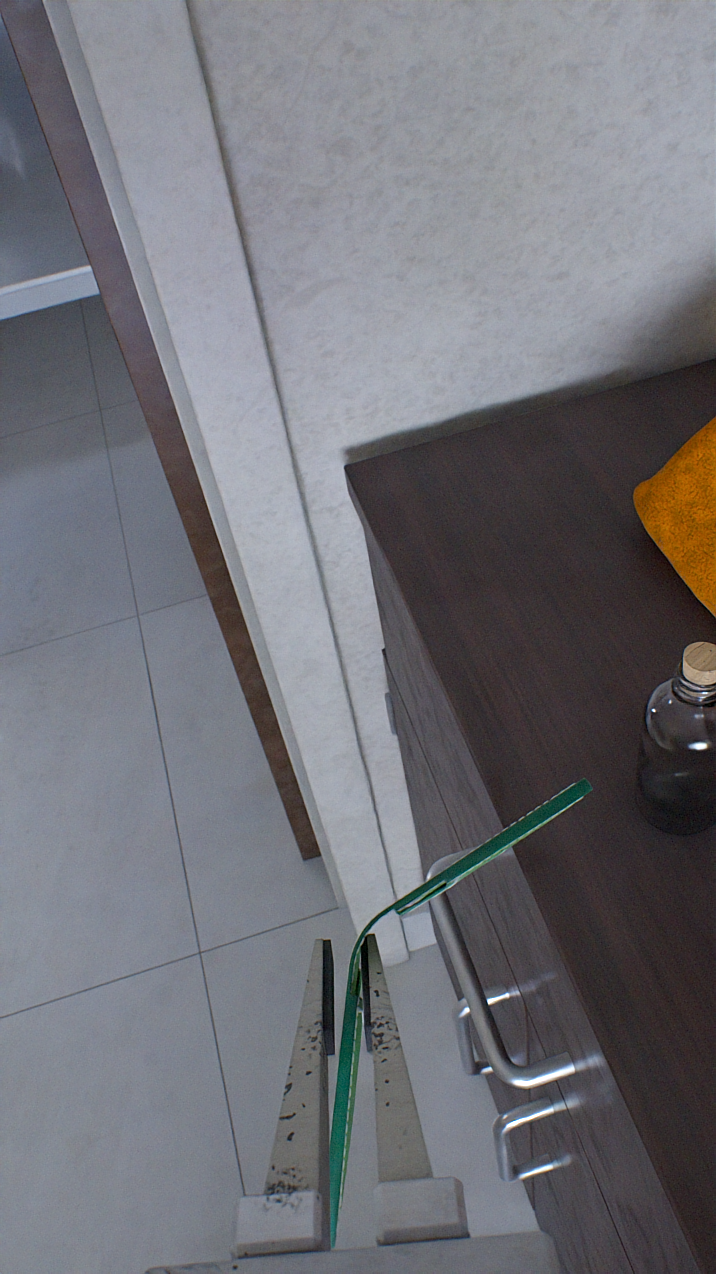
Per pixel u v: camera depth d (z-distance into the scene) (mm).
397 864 1065
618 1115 412
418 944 1183
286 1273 172
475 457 639
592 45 530
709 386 654
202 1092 1119
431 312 615
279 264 568
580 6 515
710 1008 399
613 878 440
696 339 685
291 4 479
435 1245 174
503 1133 604
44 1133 1113
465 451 644
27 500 1862
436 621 553
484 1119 1061
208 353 571
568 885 441
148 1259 1018
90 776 1426
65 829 1373
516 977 586
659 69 549
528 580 563
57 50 590
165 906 1276
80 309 2299
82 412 2026
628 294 645
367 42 500
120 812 1379
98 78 461
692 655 386
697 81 559
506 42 518
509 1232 991
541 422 653
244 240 553
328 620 749
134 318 718
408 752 810
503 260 604
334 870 1169
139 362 742
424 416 668
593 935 425
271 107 509
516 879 484
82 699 1523
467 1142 1049
